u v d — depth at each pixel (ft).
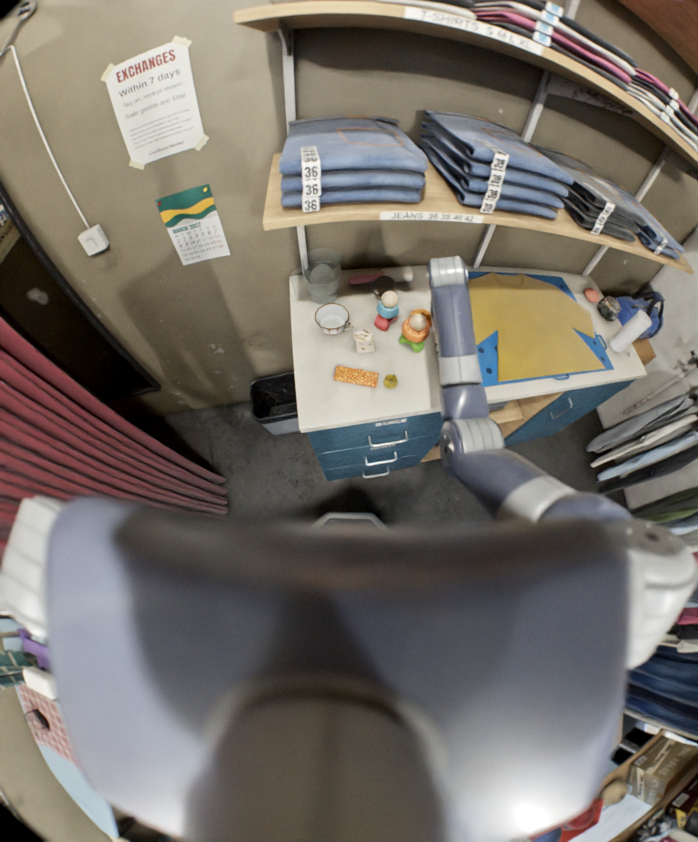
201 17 0.577
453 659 0.241
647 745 1.650
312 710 0.177
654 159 1.800
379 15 0.493
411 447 3.911
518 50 0.688
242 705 0.196
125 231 1.966
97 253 2.001
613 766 2.415
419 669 0.236
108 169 1.345
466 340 1.558
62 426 1.353
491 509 1.070
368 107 1.639
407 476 5.407
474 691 0.225
